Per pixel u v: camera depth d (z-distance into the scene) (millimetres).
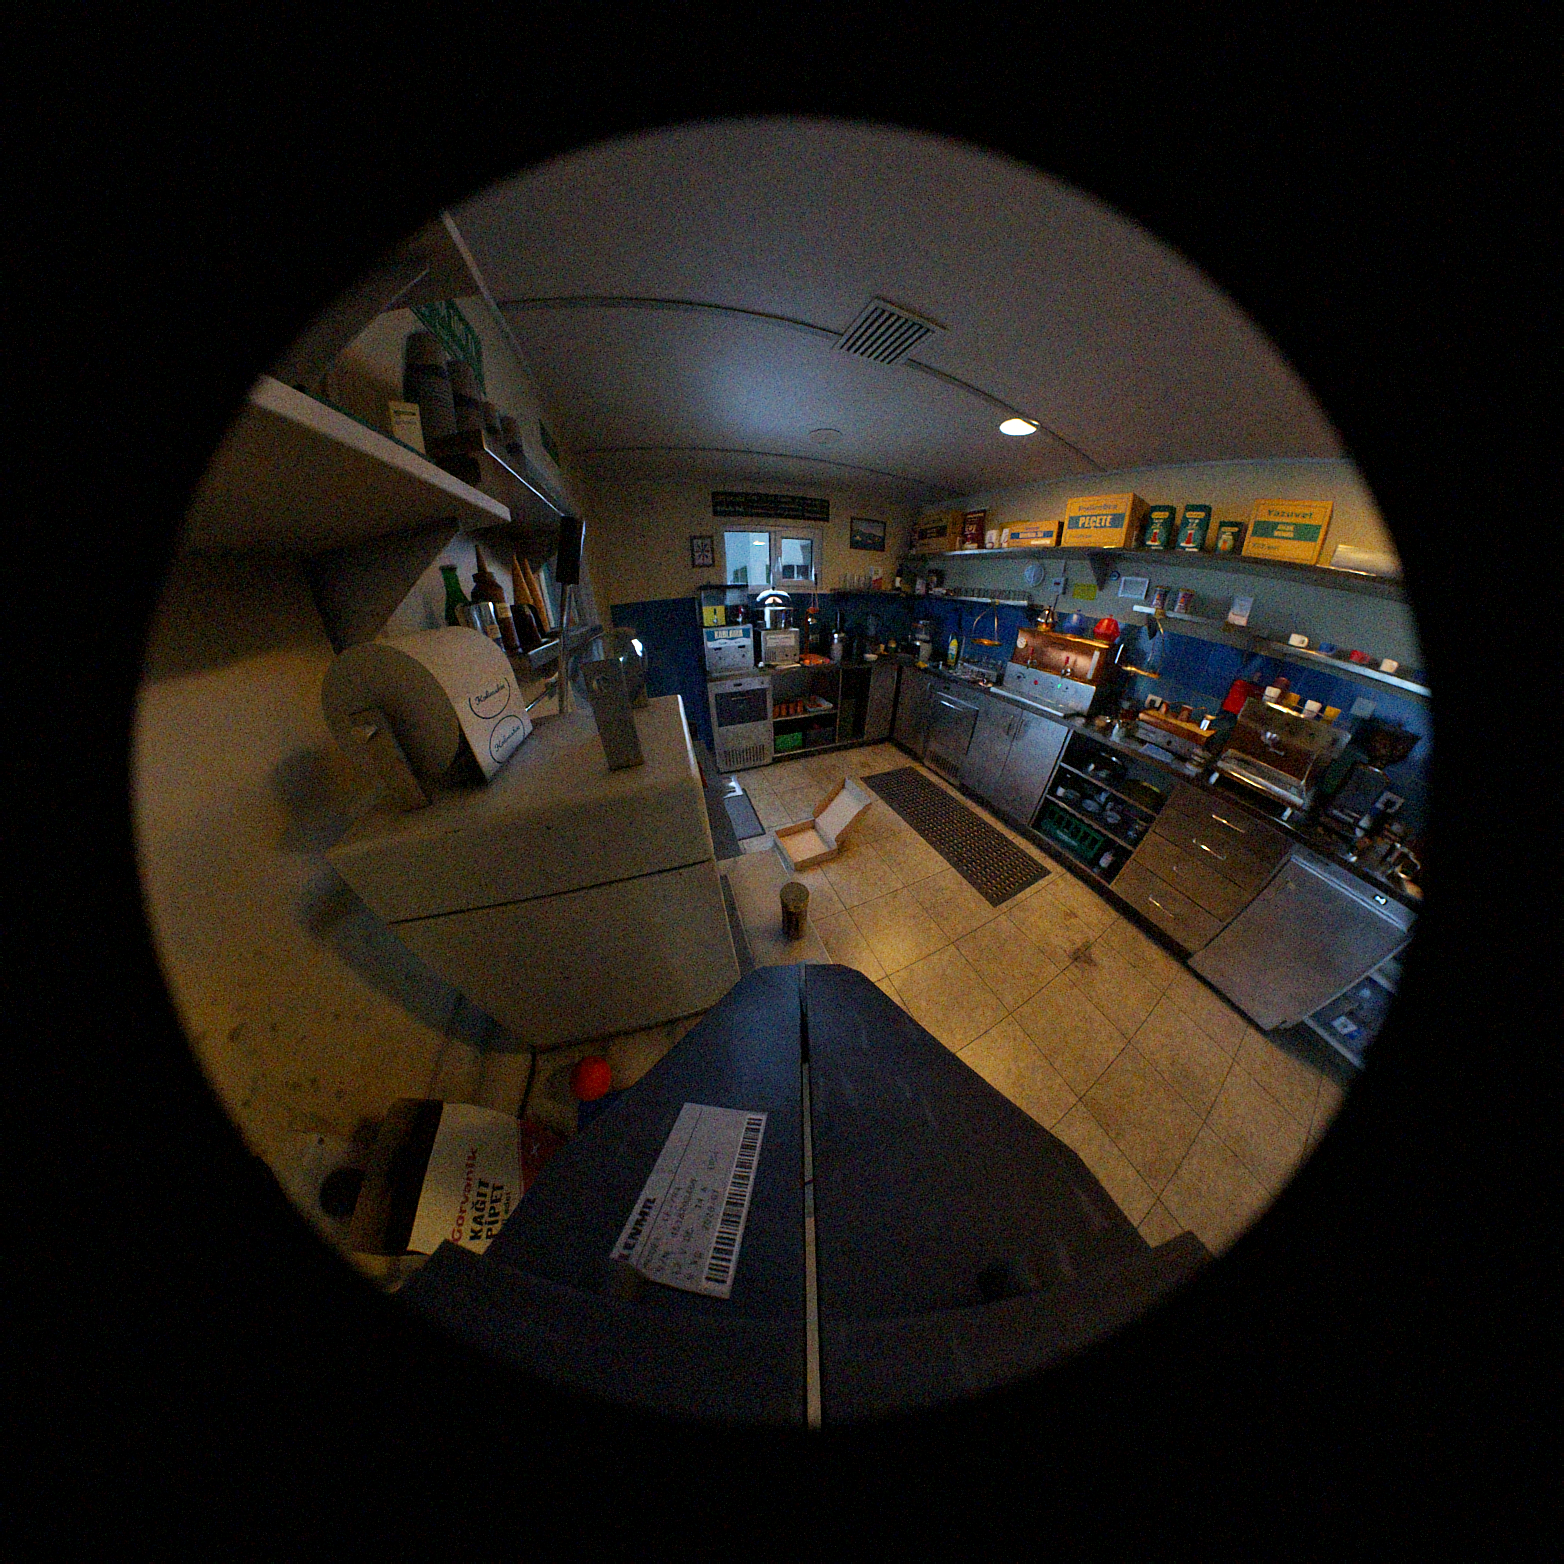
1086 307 416
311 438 72
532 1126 232
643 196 259
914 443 1510
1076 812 1616
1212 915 935
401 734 191
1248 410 457
